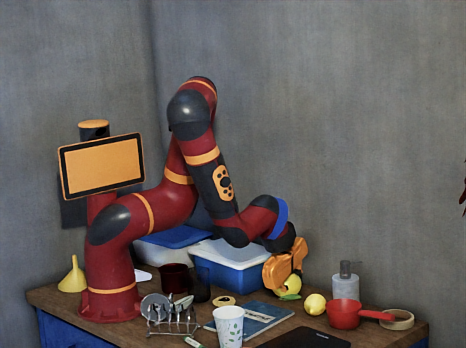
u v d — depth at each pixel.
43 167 2.576
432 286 2.172
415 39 2.029
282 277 2.329
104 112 2.695
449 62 1.976
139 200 2.259
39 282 2.634
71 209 2.670
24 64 2.477
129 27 2.707
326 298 2.398
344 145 2.273
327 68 2.252
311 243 2.456
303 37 2.288
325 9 2.209
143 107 2.797
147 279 2.608
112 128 2.726
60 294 2.544
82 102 2.633
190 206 2.334
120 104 2.732
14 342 2.609
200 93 2.055
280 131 2.438
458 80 1.970
